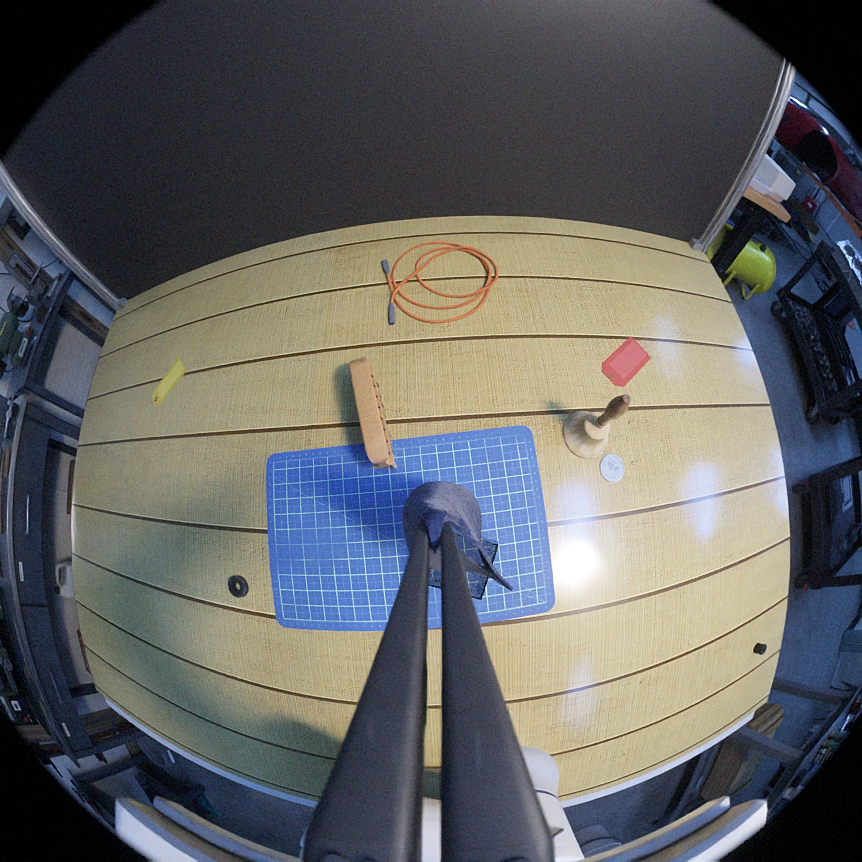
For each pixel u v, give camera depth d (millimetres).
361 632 458
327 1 139
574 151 486
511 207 664
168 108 242
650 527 477
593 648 426
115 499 540
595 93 331
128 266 609
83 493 549
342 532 504
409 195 630
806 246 1777
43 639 342
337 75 316
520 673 425
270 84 296
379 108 405
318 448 546
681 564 451
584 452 510
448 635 78
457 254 656
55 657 360
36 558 466
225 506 526
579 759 352
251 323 638
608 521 487
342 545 498
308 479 531
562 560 475
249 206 581
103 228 437
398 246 673
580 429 495
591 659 421
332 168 533
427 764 374
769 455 487
